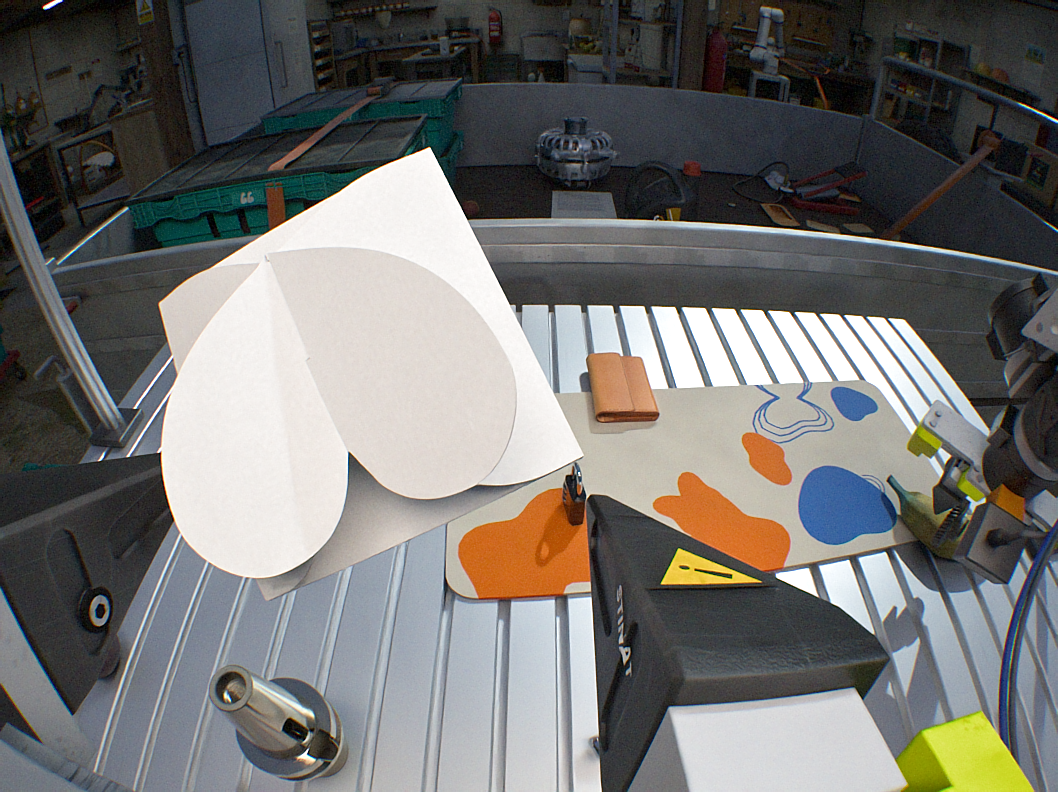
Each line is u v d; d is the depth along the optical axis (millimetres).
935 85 4385
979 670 305
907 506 416
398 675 348
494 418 73
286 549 76
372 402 80
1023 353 232
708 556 74
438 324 75
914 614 364
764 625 52
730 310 720
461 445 75
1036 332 214
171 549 418
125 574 70
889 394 580
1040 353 223
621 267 770
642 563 70
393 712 326
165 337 825
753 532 435
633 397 551
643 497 470
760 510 453
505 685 355
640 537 80
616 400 542
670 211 1292
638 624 58
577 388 592
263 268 86
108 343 827
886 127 1715
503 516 456
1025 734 253
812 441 517
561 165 1750
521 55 6167
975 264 735
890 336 680
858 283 777
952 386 592
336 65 4866
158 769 264
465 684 345
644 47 3760
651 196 1318
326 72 4629
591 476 490
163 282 752
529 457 91
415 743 309
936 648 331
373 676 347
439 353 75
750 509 455
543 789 286
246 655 349
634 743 51
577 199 1756
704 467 495
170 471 73
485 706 332
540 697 337
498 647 379
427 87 1561
